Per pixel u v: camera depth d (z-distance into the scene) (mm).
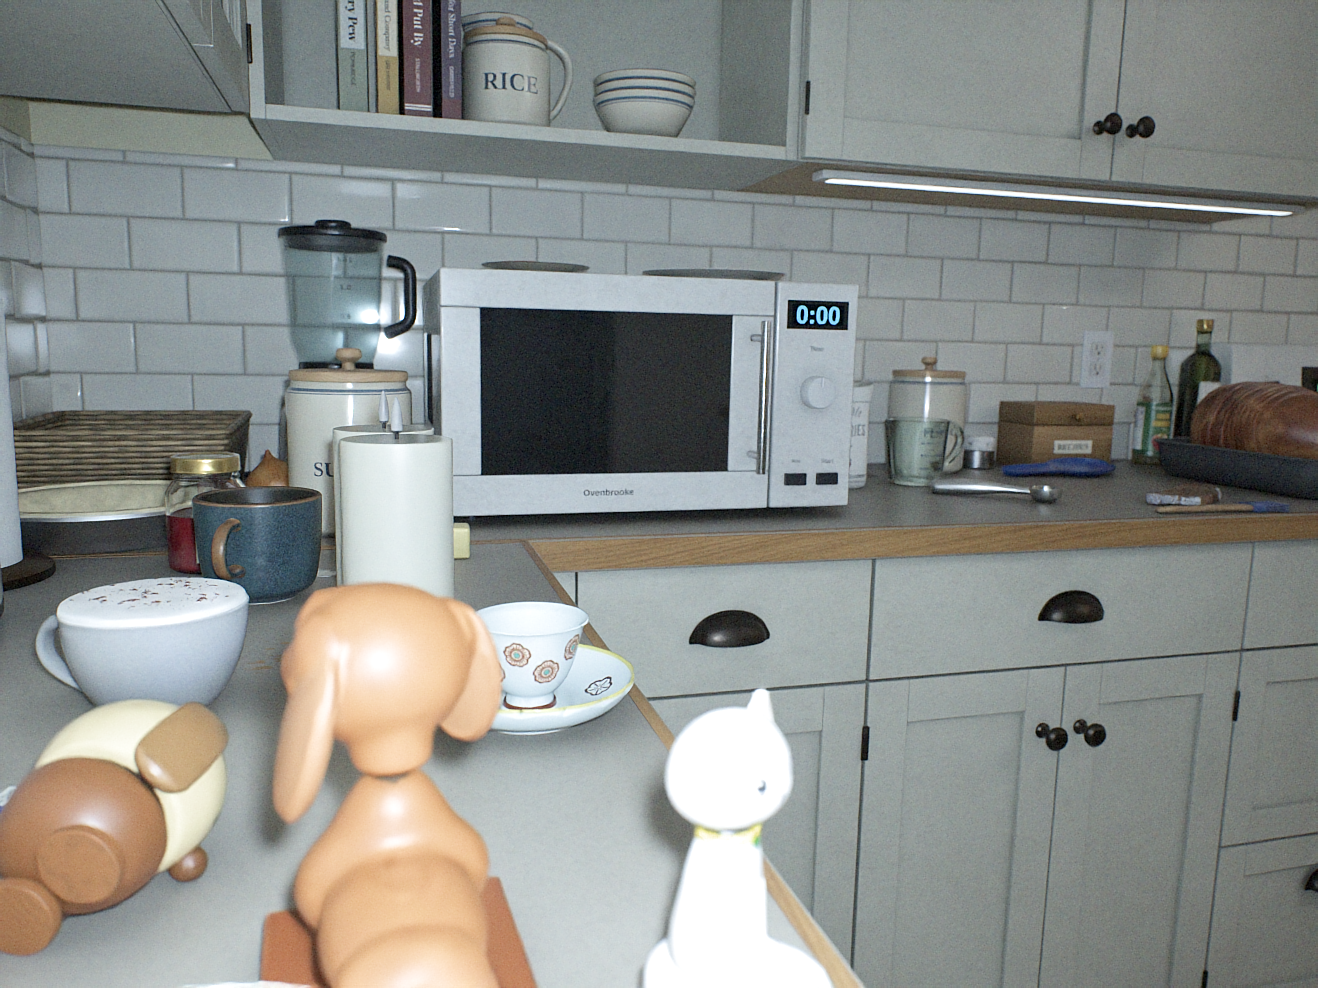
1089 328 1963
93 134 1445
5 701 582
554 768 507
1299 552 1421
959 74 1462
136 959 345
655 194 1683
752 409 1224
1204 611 1388
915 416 1726
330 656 289
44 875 337
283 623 752
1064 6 1492
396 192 1567
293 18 1489
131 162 1461
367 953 259
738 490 1235
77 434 1143
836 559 1194
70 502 1119
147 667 532
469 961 262
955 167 1474
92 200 1453
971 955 1376
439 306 1133
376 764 303
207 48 937
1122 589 1343
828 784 1260
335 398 1047
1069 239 1920
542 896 390
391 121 1267
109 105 1445
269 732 545
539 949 356
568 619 595
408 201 1574
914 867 1327
